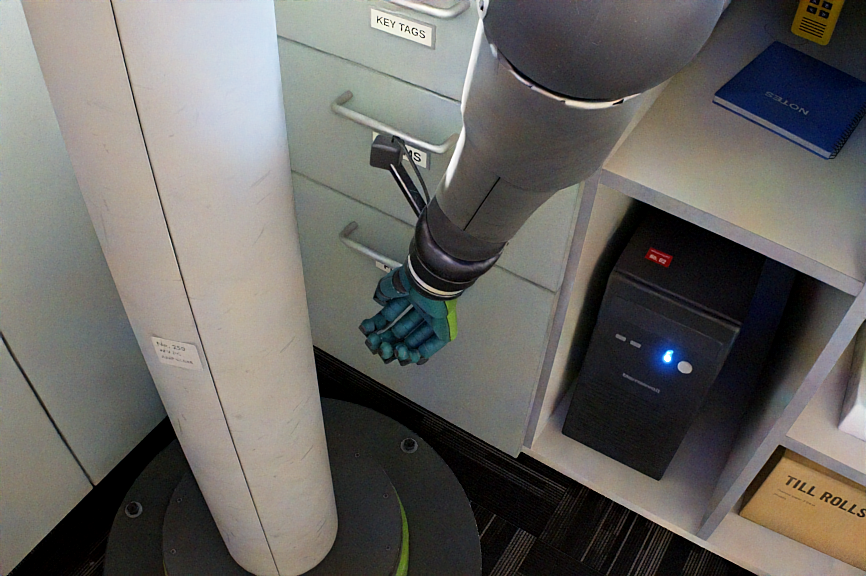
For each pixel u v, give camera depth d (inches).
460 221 19.68
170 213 17.55
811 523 37.54
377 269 38.94
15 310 30.26
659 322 33.70
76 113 15.63
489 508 43.68
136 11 13.74
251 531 30.43
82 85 14.91
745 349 49.03
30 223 29.19
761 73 33.62
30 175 28.20
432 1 26.61
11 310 30.06
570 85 10.27
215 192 17.66
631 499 40.98
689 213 27.22
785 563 38.28
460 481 44.86
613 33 9.20
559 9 9.16
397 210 35.10
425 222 23.51
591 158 13.09
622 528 43.03
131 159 16.28
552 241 30.84
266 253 20.26
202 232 18.27
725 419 44.99
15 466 33.71
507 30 9.95
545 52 9.77
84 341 34.97
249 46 16.08
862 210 27.56
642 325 34.40
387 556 35.63
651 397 37.24
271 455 26.44
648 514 40.61
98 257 33.61
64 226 30.97
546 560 41.49
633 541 42.45
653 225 36.03
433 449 44.27
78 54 14.33
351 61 30.99
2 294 29.27
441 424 47.65
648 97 30.45
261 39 16.47
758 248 26.40
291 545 32.12
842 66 36.03
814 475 35.15
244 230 19.05
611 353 36.79
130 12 13.72
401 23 27.90
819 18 36.57
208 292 19.74
